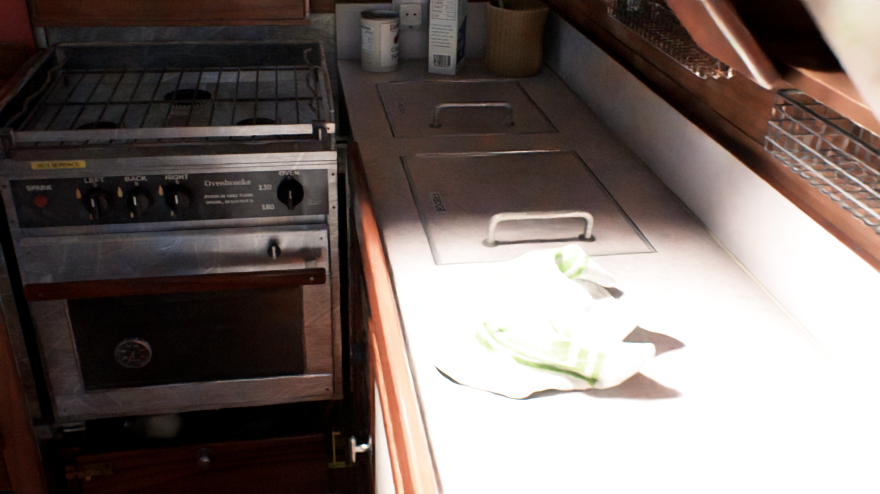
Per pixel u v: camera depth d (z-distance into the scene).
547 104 1.586
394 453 0.842
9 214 1.296
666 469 0.726
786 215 0.952
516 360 0.843
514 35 1.682
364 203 1.094
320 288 1.420
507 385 0.813
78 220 1.320
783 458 0.743
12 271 1.410
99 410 1.459
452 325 0.849
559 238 1.103
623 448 0.748
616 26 1.458
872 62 0.291
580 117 1.527
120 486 1.666
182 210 1.315
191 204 1.340
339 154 1.527
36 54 1.634
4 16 1.630
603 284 0.969
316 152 1.331
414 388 0.814
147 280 1.304
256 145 1.387
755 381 0.843
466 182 1.252
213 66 1.768
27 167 1.262
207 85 1.656
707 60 1.145
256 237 1.354
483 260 1.042
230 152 1.315
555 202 1.201
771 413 0.799
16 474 1.493
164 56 1.741
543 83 1.702
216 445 1.659
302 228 1.369
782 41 0.503
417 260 1.037
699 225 1.151
